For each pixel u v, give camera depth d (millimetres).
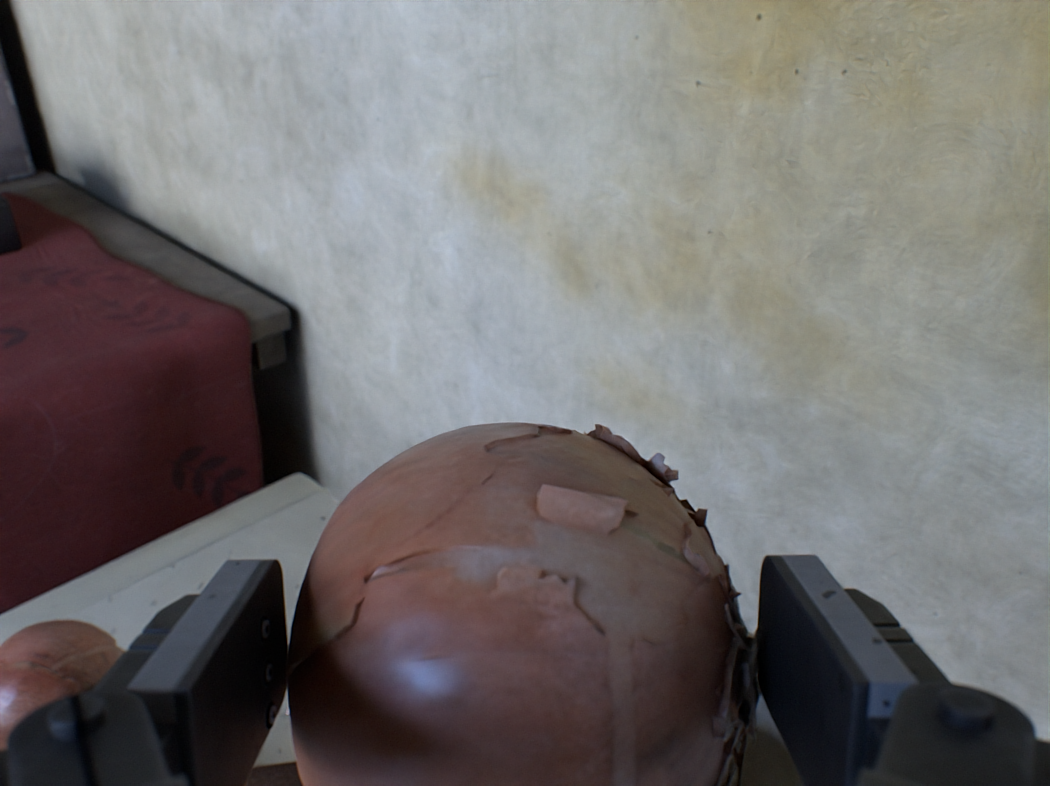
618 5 472
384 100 640
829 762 103
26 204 1040
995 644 453
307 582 127
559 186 550
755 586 557
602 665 108
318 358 853
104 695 91
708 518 564
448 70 582
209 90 813
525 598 109
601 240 542
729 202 469
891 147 399
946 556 455
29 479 699
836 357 457
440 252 659
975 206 383
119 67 928
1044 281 375
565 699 105
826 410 473
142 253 937
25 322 792
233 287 868
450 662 106
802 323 464
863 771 71
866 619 108
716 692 120
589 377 594
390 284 721
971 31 360
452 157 611
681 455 561
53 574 742
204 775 98
